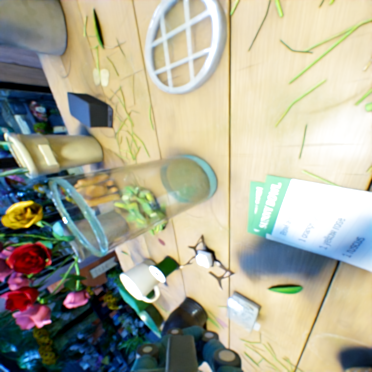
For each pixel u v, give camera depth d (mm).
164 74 228
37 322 317
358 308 196
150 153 314
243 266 285
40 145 327
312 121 153
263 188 205
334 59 130
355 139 141
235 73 175
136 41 234
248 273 285
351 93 132
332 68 133
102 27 261
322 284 211
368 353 211
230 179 232
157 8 198
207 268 354
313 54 136
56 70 405
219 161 230
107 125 357
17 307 280
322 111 147
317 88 143
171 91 232
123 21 233
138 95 273
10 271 424
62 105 464
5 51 1348
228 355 147
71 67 360
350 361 232
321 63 135
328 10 123
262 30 149
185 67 206
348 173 153
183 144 257
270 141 181
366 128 135
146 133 299
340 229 172
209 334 178
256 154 196
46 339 2910
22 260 281
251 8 148
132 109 295
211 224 291
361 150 142
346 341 223
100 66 301
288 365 319
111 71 289
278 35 144
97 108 320
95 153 412
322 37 130
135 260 621
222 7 160
